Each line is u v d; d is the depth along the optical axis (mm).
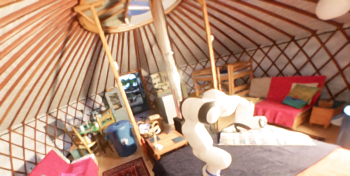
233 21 2353
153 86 4899
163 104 3597
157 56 4188
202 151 667
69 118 4250
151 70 5109
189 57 4394
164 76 4811
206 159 734
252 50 3225
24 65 1552
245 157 1063
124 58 4063
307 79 1874
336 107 1531
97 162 2959
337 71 1776
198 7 2153
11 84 1607
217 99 554
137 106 7927
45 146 3280
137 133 2300
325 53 1877
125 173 2430
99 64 3467
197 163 1208
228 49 3556
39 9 980
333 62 1797
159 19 1569
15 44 1073
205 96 587
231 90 3061
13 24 870
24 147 2656
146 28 2859
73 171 2317
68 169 2448
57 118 3806
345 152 749
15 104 2058
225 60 4027
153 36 3138
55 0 983
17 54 1239
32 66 1742
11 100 1880
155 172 1398
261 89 2724
